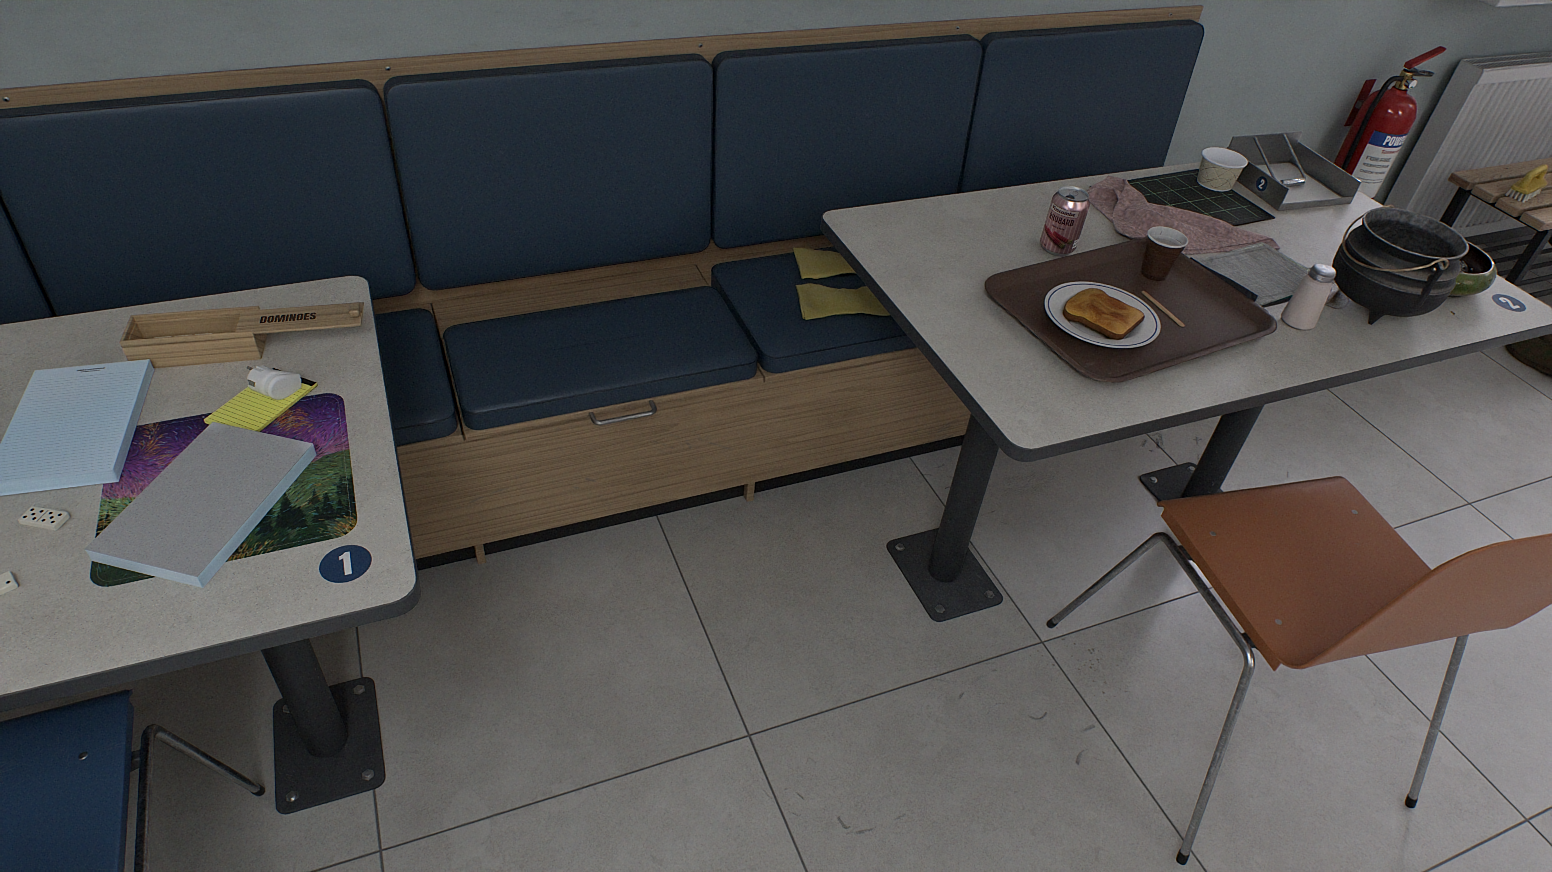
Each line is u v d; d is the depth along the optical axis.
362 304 1.418
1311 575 1.615
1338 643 1.352
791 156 2.123
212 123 1.658
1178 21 2.334
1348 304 1.706
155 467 1.203
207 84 1.652
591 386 1.840
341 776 1.682
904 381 2.172
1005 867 1.655
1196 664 2.006
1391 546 1.675
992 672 1.956
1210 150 2.021
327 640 1.899
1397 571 1.634
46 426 1.215
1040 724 1.872
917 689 1.913
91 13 1.533
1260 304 1.672
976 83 2.197
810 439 2.180
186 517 1.120
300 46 1.679
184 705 1.770
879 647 1.983
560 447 1.917
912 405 2.236
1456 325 1.681
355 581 1.095
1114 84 2.339
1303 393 1.532
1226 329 1.609
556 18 1.812
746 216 2.168
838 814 1.706
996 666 1.967
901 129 2.187
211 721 1.750
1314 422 2.651
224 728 1.742
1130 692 1.942
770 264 2.206
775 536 2.192
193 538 1.097
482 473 1.885
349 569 1.106
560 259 2.060
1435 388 2.816
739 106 2.008
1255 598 1.564
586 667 1.896
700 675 1.902
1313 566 1.630
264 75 1.677
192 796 1.643
